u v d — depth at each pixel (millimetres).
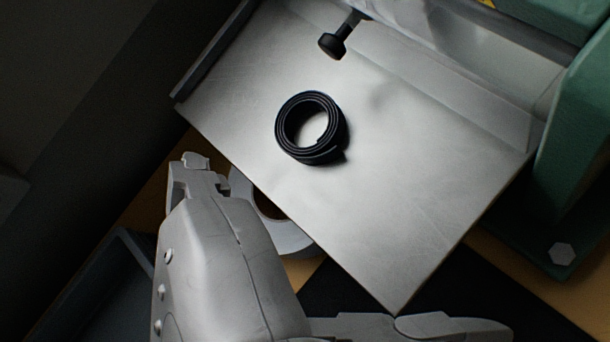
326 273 523
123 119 612
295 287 536
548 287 432
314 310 517
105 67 549
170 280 148
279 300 138
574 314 418
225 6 618
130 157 660
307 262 539
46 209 613
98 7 501
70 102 545
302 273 537
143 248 571
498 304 443
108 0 504
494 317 442
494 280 450
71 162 596
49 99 524
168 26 575
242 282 137
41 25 471
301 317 138
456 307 458
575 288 423
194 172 216
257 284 138
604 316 409
